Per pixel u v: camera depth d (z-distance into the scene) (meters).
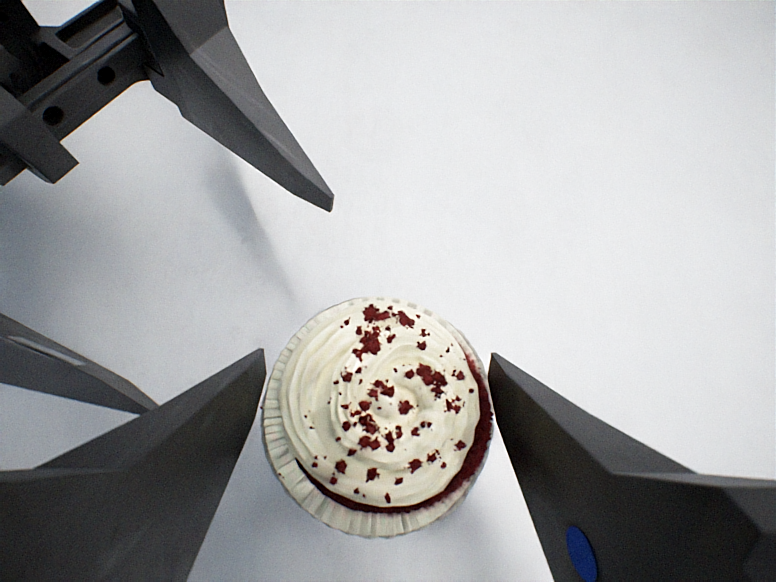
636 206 0.238
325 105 0.245
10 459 0.164
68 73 0.114
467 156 0.241
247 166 0.225
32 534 0.051
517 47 0.279
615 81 0.275
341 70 0.257
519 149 0.246
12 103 0.099
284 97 0.245
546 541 0.092
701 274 0.225
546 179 0.240
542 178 0.240
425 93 0.256
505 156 0.243
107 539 0.063
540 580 0.165
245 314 0.194
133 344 0.184
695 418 0.195
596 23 0.296
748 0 0.323
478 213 0.227
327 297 0.201
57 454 0.166
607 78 0.276
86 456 0.070
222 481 0.098
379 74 0.259
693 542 0.054
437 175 0.234
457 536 0.168
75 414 0.172
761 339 0.213
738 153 0.261
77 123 0.131
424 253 0.214
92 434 0.170
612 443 0.078
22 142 0.105
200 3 0.111
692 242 0.232
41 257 0.195
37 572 0.051
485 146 0.245
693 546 0.054
